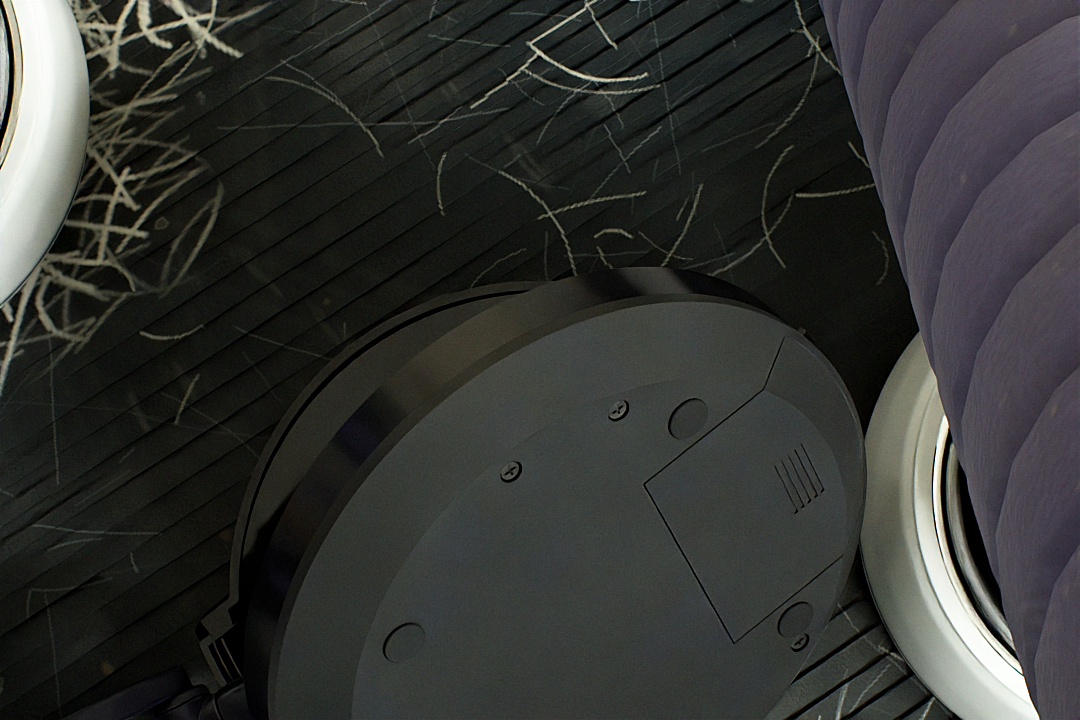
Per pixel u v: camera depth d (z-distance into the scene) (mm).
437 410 520
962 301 83
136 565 630
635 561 556
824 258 648
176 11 649
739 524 567
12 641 627
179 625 628
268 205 643
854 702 634
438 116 649
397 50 650
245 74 647
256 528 626
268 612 534
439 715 549
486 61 650
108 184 643
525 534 536
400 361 634
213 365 638
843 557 590
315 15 651
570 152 648
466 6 652
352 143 646
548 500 534
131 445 634
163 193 642
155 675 604
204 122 646
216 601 629
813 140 651
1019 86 87
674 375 536
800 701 633
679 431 543
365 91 649
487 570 535
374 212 644
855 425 582
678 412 540
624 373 531
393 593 525
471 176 646
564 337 526
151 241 640
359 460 523
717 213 649
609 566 553
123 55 646
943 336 85
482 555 533
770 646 592
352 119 647
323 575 524
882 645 636
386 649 531
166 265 640
